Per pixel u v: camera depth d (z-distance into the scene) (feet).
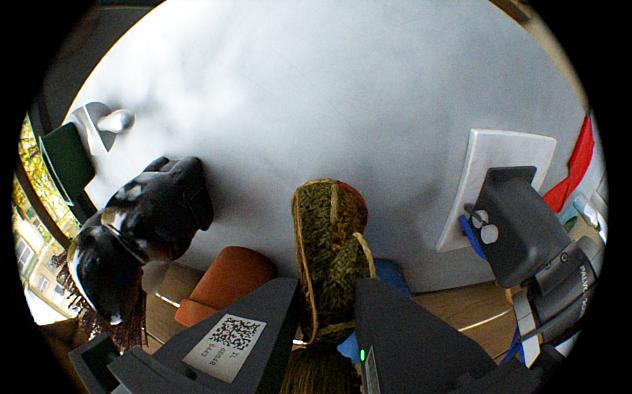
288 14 0.206
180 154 0.453
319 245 0.359
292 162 0.444
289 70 0.293
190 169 0.419
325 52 0.260
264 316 0.182
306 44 0.252
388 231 0.573
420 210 0.494
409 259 0.680
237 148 0.429
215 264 0.665
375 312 0.183
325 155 0.420
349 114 0.345
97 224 0.688
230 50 0.259
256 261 0.713
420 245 0.610
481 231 0.352
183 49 0.240
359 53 0.252
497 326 0.601
